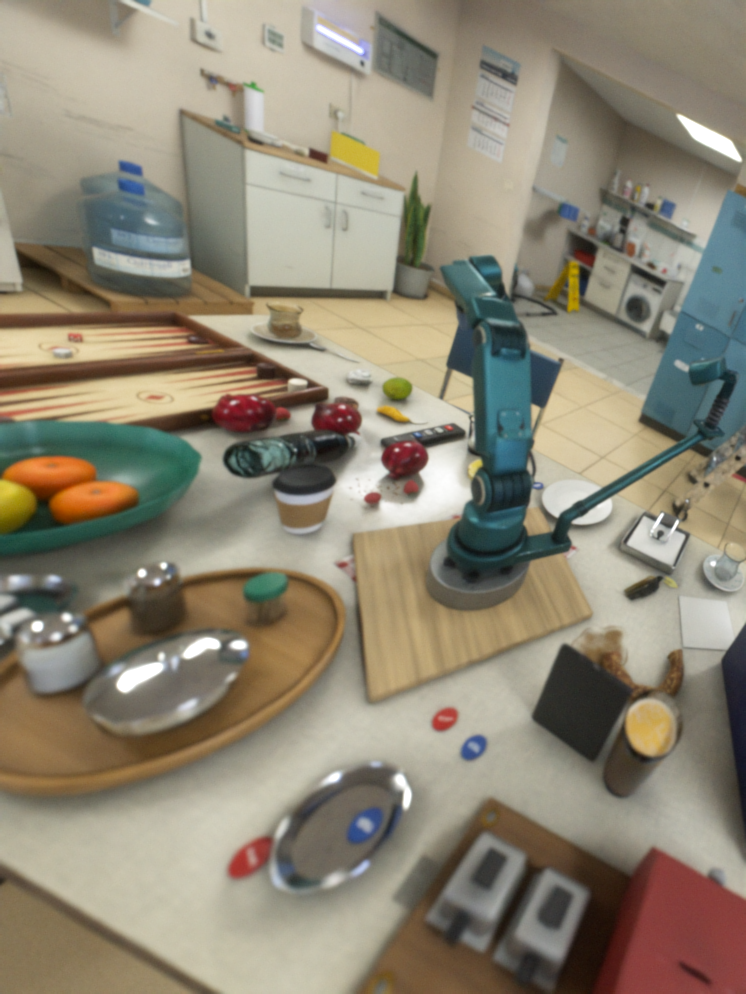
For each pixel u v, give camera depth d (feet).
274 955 1.096
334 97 8.061
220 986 1.030
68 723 1.221
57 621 1.202
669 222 17.327
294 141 7.840
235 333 3.110
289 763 1.395
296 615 1.697
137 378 2.380
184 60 6.276
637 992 1.062
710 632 2.651
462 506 2.652
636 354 14.886
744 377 9.135
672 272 17.016
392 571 2.051
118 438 1.913
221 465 2.182
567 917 1.249
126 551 1.693
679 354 9.265
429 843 1.380
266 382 2.790
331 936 1.156
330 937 1.154
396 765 1.504
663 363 9.408
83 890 1.058
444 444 3.075
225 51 6.588
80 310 5.530
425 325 9.569
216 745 1.306
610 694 1.616
